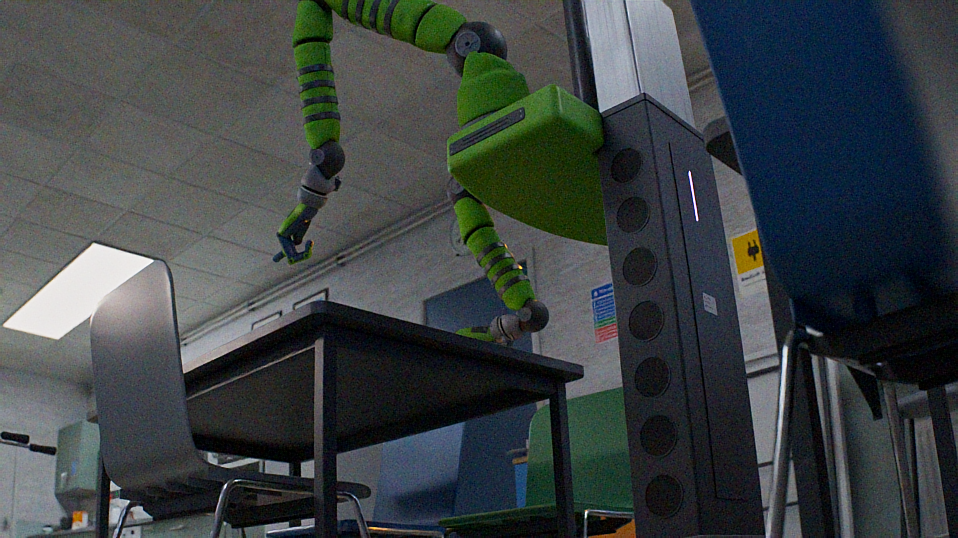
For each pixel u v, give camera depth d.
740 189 3.989
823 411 3.363
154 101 4.341
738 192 3.993
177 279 6.575
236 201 5.434
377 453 4.962
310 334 1.617
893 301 0.780
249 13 3.759
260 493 1.605
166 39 3.887
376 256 5.897
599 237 1.945
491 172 1.648
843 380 3.393
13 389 8.653
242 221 5.702
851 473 3.262
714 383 1.413
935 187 0.651
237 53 4.026
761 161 0.761
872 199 0.689
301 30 1.809
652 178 1.490
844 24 0.705
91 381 9.212
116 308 1.653
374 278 5.852
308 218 1.846
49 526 8.137
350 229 5.900
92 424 8.421
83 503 8.732
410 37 1.734
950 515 1.304
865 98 0.693
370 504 4.808
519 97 1.643
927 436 2.982
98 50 3.896
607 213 1.539
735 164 1.101
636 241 1.480
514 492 4.522
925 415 2.868
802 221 0.733
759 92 0.764
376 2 1.739
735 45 0.782
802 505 0.881
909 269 0.710
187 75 4.156
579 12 1.864
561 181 1.693
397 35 1.750
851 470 3.265
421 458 2.704
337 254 6.127
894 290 0.752
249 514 1.765
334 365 1.570
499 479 4.620
